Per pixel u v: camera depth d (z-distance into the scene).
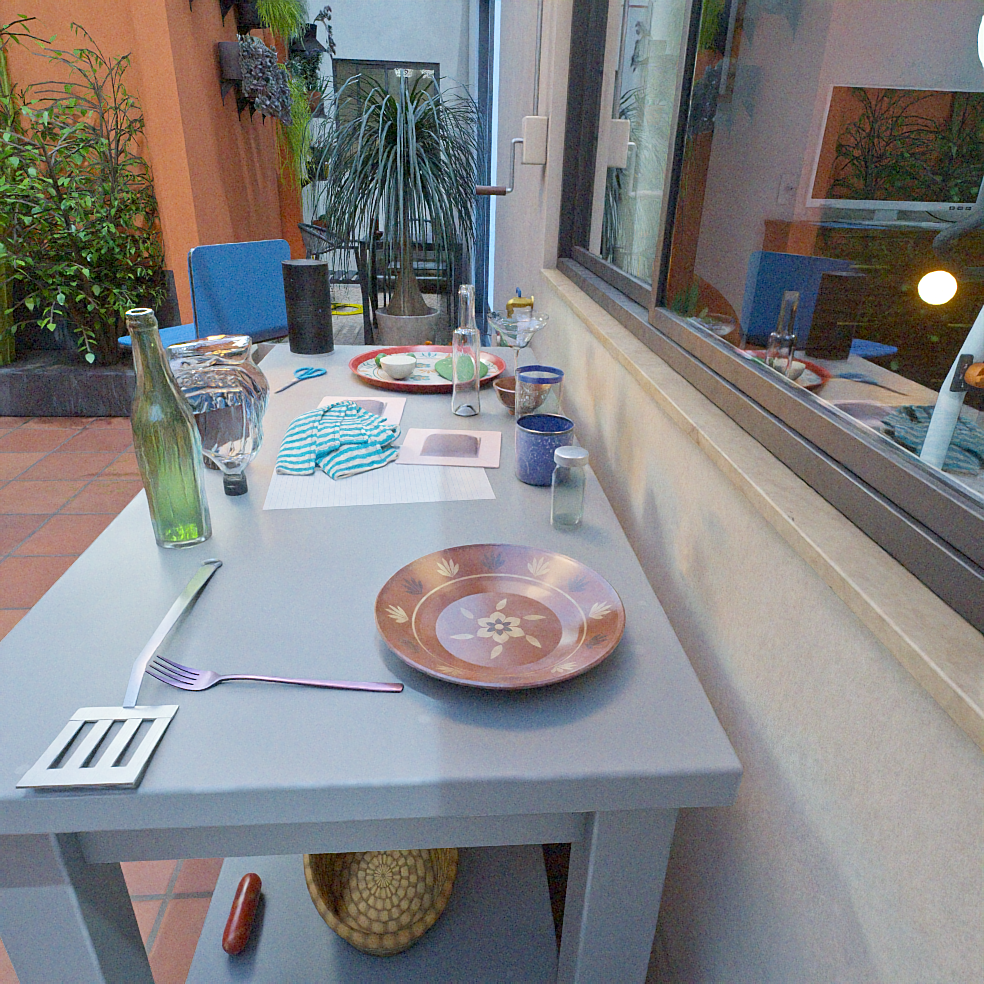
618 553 0.803
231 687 0.580
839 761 0.484
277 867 1.026
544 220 1.841
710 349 0.818
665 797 0.522
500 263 3.201
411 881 1.003
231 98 4.135
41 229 3.087
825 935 0.503
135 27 3.167
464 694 0.580
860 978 0.461
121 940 0.646
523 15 2.278
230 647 0.627
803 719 0.532
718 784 0.520
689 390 0.846
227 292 2.412
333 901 0.972
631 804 0.522
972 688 0.360
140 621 0.659
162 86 3.270
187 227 3.533
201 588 0.713
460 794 0.505
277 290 2.605
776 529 0.552
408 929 0.862
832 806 0.493
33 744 0.517
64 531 2.380
